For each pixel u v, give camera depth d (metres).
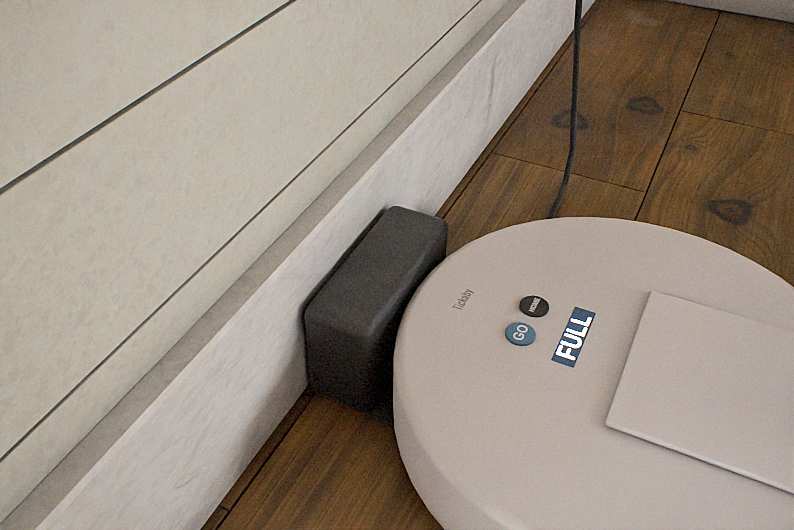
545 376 0.518
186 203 0.429
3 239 0.321
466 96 0.767
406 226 0.622
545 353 0.534
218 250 0.477
